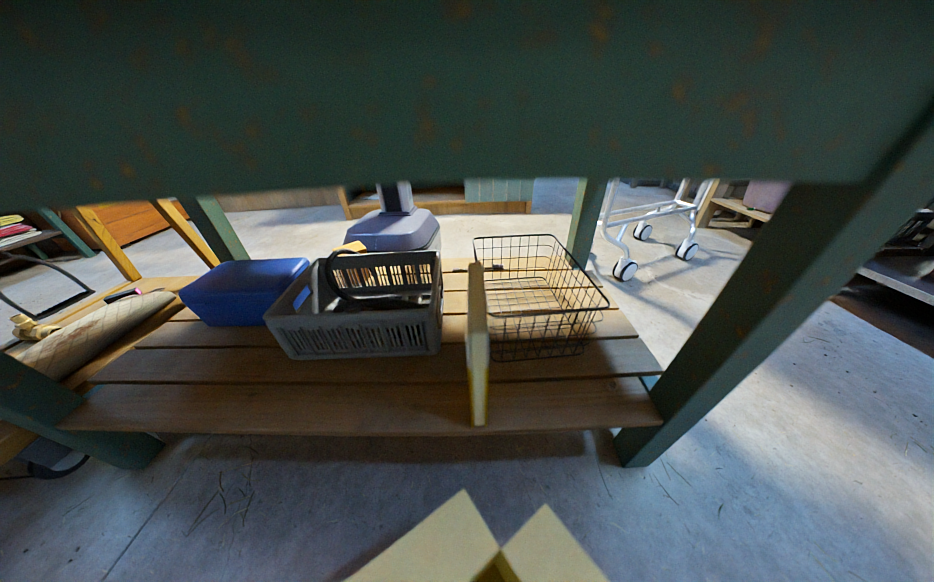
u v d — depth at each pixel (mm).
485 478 578
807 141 176
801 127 170
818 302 264
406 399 496
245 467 598
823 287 251
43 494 542
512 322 667
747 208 1417
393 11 136
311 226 1971
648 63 151
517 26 141
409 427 450
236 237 882
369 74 154
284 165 185
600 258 1411
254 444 643
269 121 167
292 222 2074
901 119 165
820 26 137
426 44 146
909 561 417
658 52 147
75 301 585
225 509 526
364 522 513
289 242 1731
